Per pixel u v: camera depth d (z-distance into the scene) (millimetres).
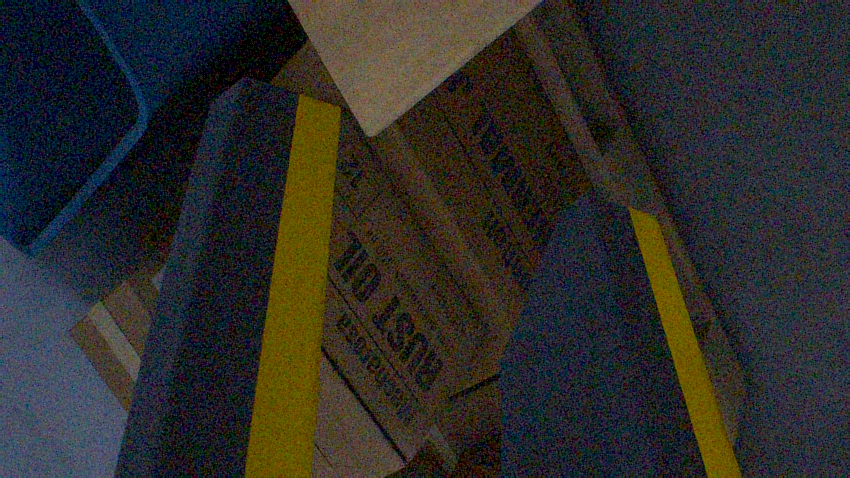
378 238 822
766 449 1481
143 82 737
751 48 1103
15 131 961
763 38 1091
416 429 801
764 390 1410
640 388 51
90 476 1001
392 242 837
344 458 805
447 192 863
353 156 821
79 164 1017
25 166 962
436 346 853
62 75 1017
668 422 50
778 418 1433
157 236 1049
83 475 993
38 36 1003
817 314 1291
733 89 1142
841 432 1401
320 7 281
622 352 53
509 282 919
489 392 1033
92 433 1014
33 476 944
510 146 982
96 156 1039
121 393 968
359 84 294
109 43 708
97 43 1063
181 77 788
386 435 801
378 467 794
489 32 265
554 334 61
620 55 1173
